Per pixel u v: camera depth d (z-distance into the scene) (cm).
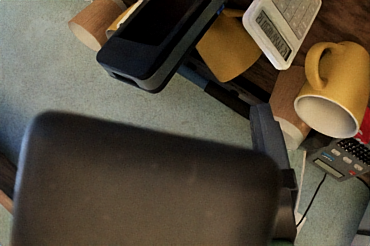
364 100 30.7
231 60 42.2
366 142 41.5
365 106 31.0
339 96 29.8
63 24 73.6
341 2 30.4
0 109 66.1
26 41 71.5
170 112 69.4
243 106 54.5
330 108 37.9
